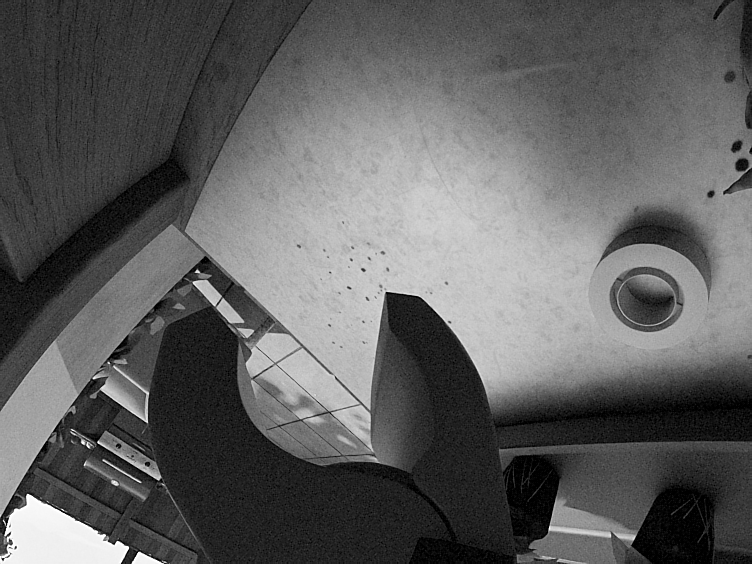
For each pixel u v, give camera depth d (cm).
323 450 302.5
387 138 12.5
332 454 302.6
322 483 8.0
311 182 15.6
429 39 8.0
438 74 9.3
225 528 7.1
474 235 16.3
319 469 8.0
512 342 22.5
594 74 7.9
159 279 47.2
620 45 6.7
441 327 10.8
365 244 19.0
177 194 16.8
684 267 12.1
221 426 7.6
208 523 7.0
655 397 21.3
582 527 41.8
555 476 33.5
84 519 309.9
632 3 5.3
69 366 38.0
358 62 9.3
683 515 26.2
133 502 339.2
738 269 12.3
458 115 10.8
